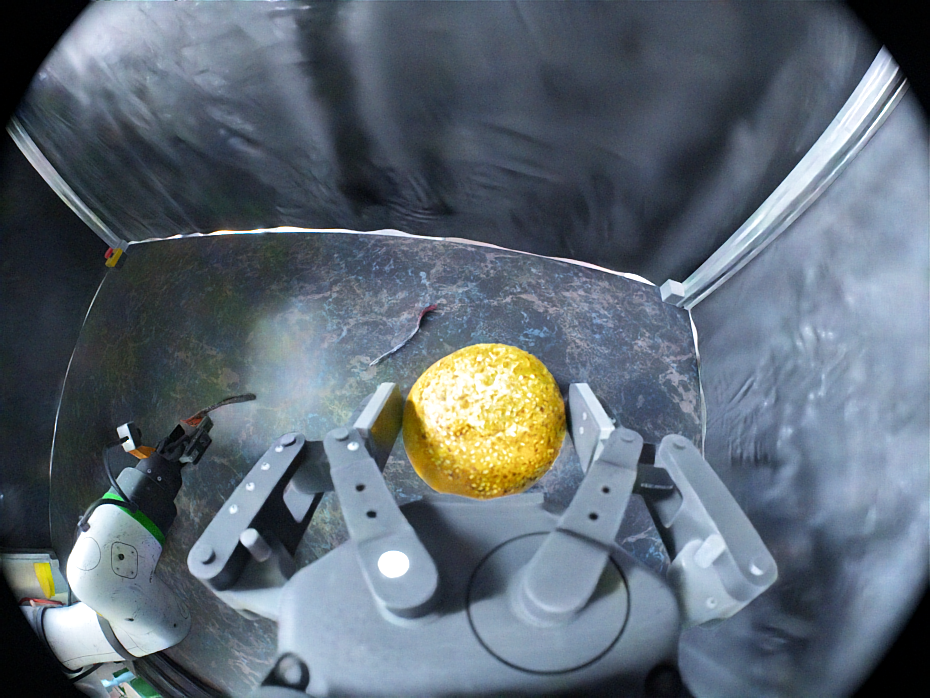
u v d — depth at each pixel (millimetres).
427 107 287
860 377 128
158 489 198
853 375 139
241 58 173
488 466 105
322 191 438
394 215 497
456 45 205
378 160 379
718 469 365
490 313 481
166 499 205
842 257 151
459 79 248
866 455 100
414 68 233
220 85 199
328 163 372
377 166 391
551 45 186
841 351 162
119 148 212
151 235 526
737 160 231
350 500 57
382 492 60
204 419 339
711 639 203
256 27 139
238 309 461
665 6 101
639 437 82
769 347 293
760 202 268
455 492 110
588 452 96
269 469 69
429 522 59
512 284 504
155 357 409
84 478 260
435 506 63
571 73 214
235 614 257
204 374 410
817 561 115
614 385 448
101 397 351
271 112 272
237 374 416
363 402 117
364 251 516
